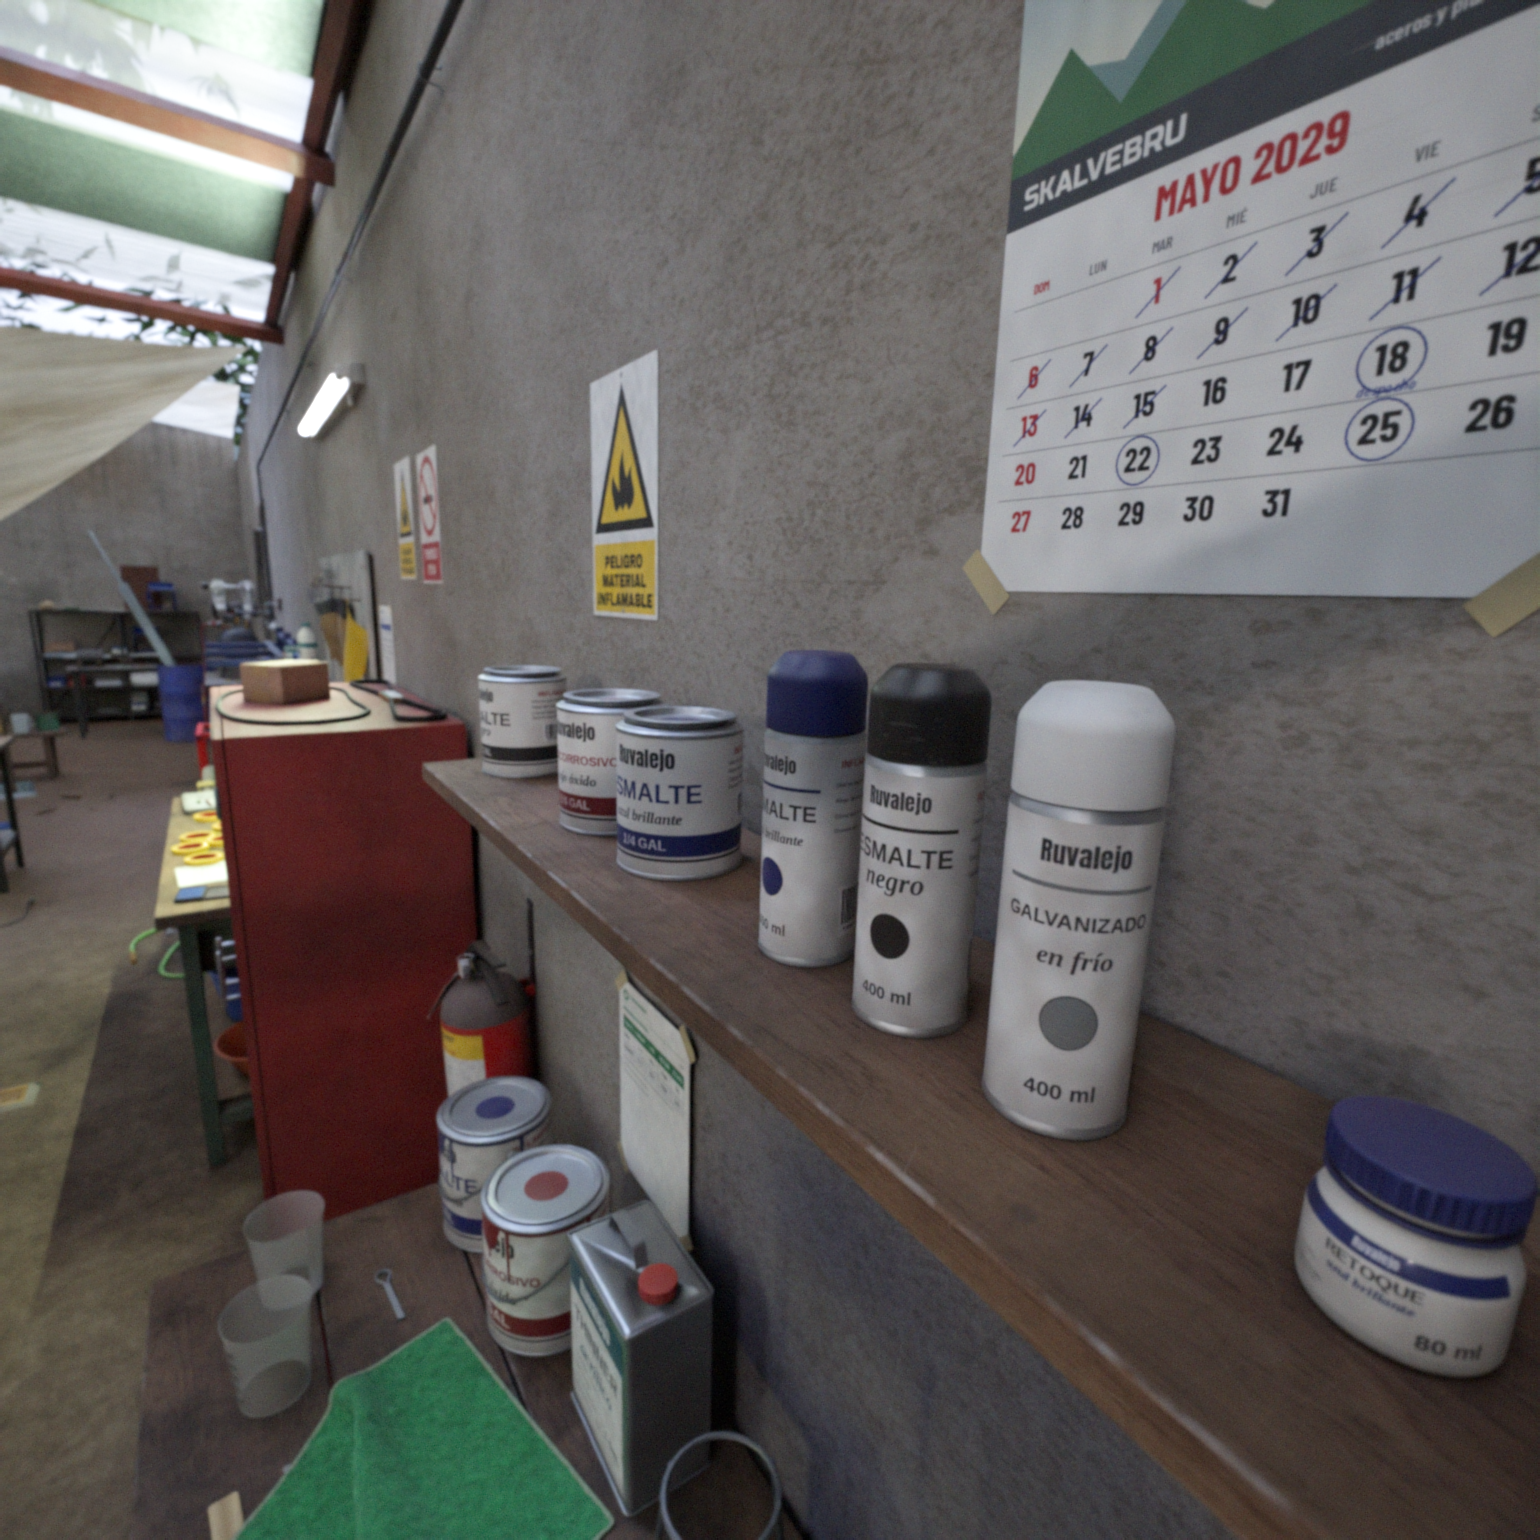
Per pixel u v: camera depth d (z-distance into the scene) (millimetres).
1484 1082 359
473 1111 1268
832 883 515
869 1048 432
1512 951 347
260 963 1606
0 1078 3041
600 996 1270
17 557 10077
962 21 536
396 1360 1056
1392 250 358
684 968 519
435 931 1785
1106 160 462
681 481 905
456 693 1867
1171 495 449
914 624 625
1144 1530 528
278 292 3768
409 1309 1136
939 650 606
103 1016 3491
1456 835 359
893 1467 748
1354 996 398
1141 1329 269
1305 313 388
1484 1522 215
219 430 9913
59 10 2060
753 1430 975
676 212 860
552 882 683
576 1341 982
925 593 612
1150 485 459
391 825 1693
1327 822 401
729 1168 963
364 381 2454
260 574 7206
